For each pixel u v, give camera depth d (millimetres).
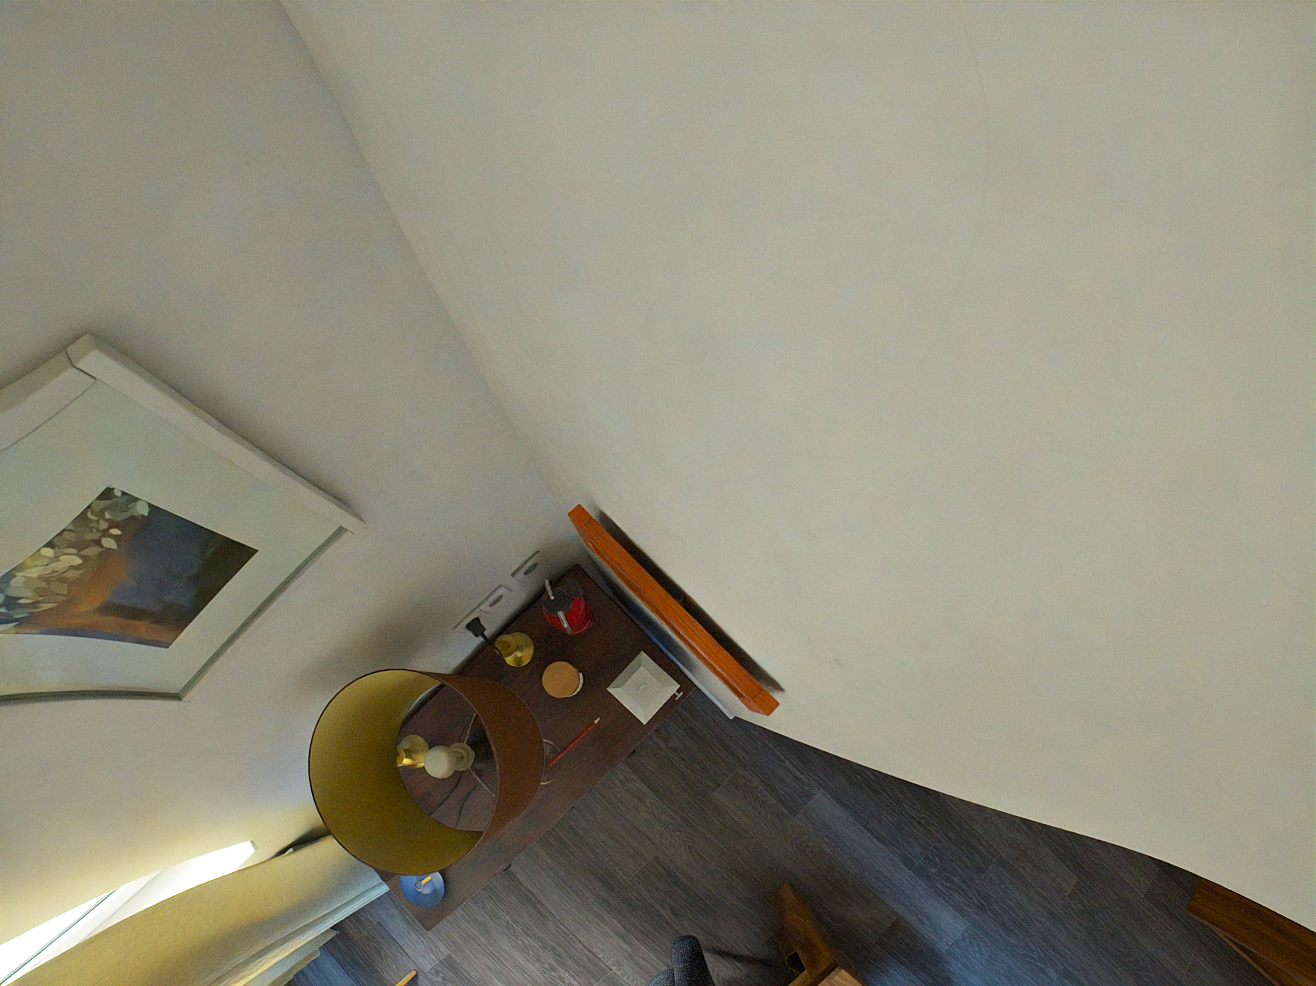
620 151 143
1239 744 105
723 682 734
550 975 1778
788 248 126
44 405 257
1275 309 53
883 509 180
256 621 576
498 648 1234
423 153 255
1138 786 155
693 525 393
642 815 1986
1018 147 67
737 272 148
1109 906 1784
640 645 1368
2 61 201
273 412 454
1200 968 1710
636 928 1846
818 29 75
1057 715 175
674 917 1861
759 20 81
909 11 62
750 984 1766
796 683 532
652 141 131
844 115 86
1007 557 143
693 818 1982
